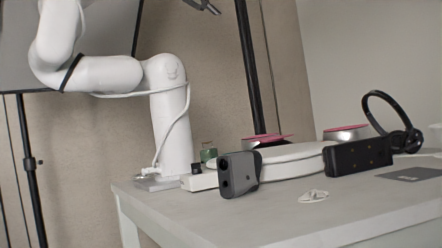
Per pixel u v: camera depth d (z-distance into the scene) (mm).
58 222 2105
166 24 2276
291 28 2177
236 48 2375
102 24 1666
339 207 713
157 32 2263
